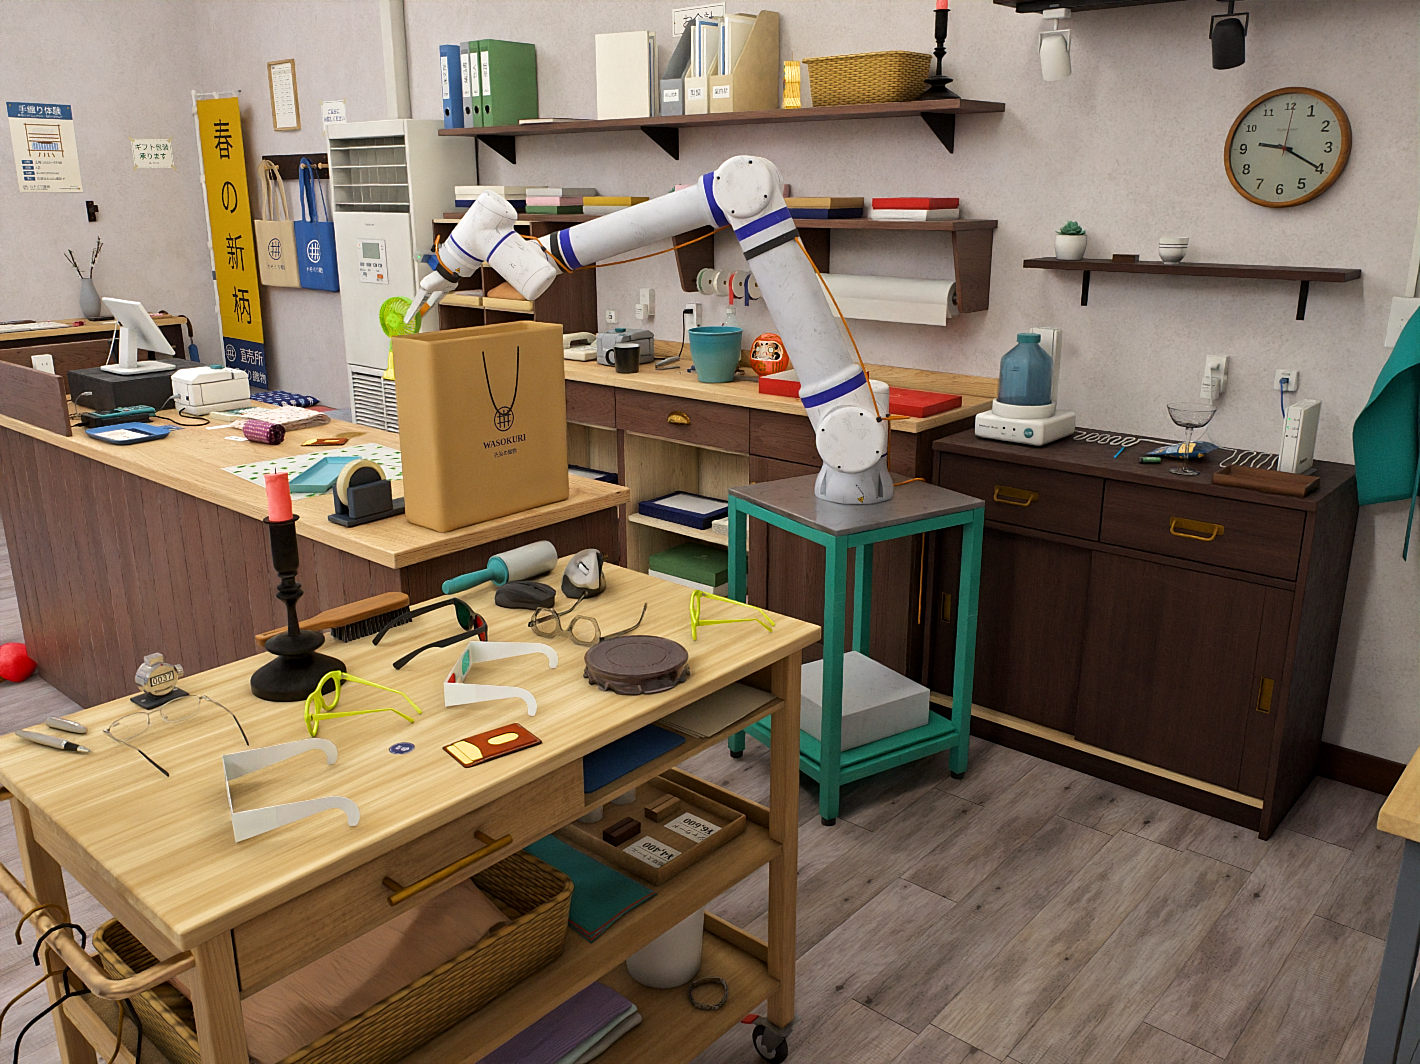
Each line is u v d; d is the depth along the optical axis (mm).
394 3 4893
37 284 5788
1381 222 2699
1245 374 2974
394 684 1628
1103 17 3018
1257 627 2665
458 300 4569
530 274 2683
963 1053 2094
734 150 3917
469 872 1393
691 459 4262
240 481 2550
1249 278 2918
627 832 1915
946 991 2255
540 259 2702
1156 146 2999
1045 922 2462
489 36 4611
